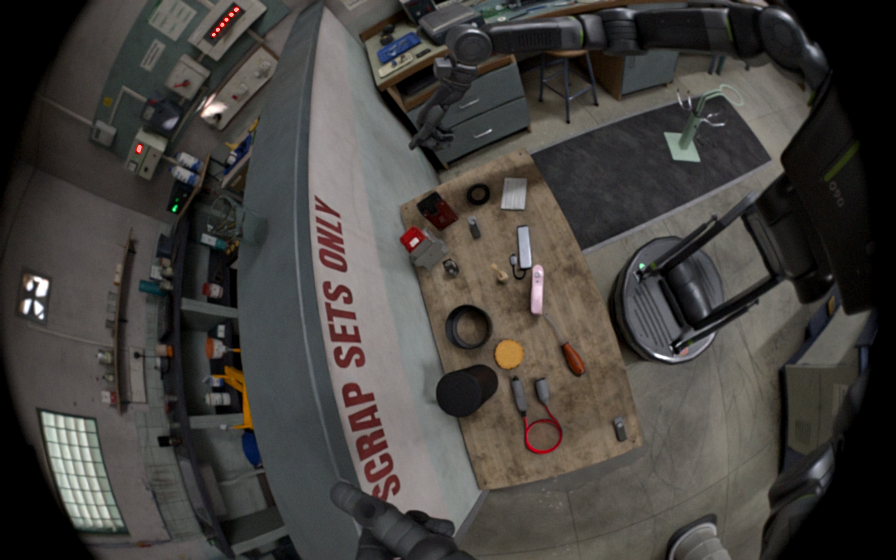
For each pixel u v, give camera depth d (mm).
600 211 1232
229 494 1335
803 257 168
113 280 1110
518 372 549
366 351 400
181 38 615
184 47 675
